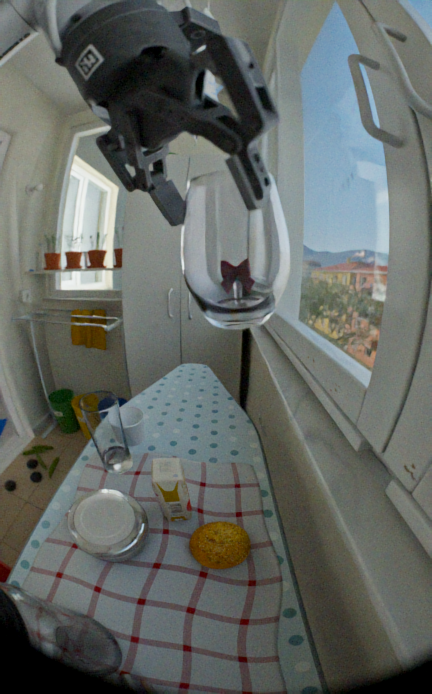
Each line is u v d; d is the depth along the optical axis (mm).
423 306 139
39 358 1257
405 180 142
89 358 1413
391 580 53
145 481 275
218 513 235
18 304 1042
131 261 973
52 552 92
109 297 1383
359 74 116
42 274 1261
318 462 203
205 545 160
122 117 92
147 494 250
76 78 56
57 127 979
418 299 143
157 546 164
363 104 125
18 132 644
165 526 199
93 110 302
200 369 738
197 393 584
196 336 1066
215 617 75
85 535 121
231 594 108
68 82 662
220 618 74
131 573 113
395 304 171
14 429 940
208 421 466
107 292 1376
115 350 1421
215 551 153
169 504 197
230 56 56
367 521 117
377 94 138
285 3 277
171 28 50
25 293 1078
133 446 351
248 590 115
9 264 923
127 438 343
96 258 1160
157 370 1080
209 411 505
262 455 368
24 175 861
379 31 59
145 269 987
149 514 214
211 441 400
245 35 585
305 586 188
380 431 170
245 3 348
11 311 974
